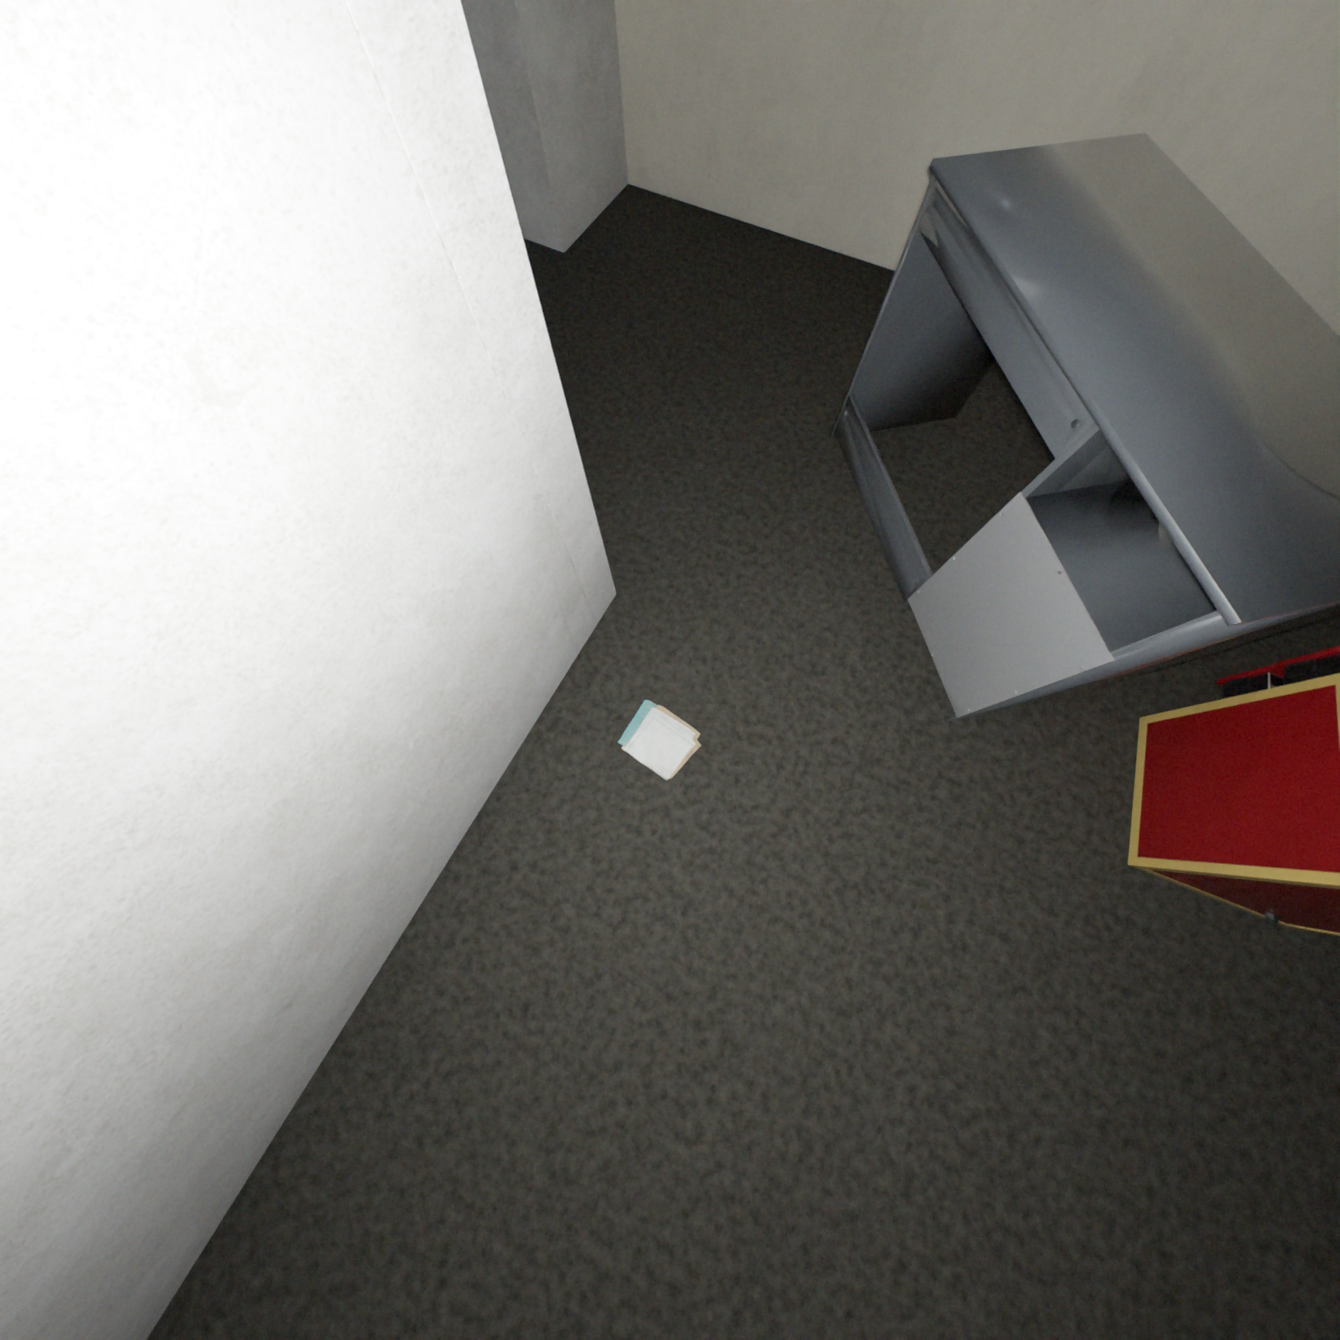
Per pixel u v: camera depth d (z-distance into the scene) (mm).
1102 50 1318
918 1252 965
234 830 573
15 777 367
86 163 274
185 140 303
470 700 945
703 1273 952
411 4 375
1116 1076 1065
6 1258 551
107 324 308
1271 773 980
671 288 1936
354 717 672
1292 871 887
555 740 1311
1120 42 1295
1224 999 1116
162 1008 594
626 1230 973
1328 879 836
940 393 1585
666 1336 922
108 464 337
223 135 317
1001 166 979
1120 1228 979
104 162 279
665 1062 1068
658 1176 1002
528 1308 934
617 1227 975
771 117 1752
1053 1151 1020
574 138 1791
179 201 312
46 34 246
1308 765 926
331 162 374
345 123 371
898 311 1270
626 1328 925
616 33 1752
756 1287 946
